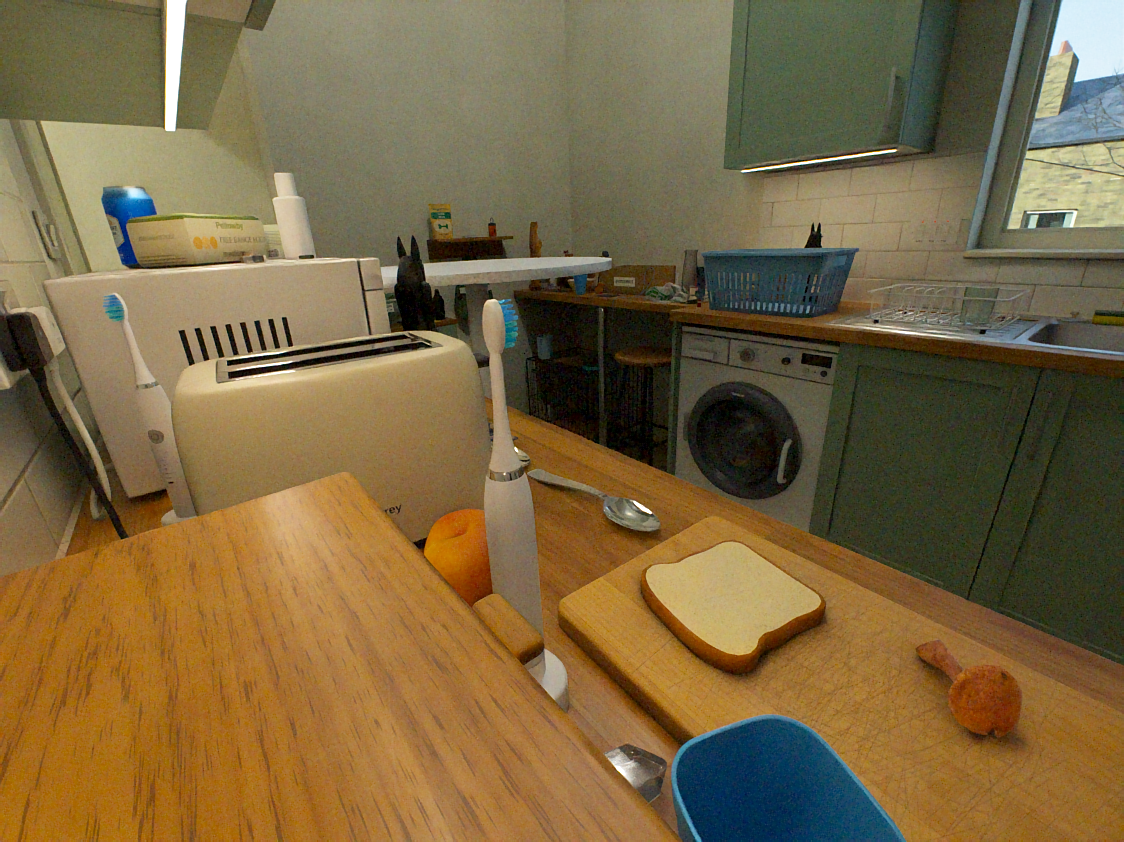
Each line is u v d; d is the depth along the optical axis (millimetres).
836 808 172
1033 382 1098
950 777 236
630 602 364
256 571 193
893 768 242
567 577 422
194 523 230
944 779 235
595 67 2576
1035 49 1420
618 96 2508
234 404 348
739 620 325
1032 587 1199
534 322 3055
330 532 218
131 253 738
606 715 297
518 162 2705
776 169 1916
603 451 666
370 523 223
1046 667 311
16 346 400
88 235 1511
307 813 108
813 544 448
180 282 547
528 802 109
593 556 448
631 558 442
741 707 279
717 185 2206
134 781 116
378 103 2193
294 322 631
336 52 2041
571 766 116
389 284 1181
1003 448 1172
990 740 251
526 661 154
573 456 655
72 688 142
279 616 168
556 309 3138
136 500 591
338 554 202
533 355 3116
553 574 426
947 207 1576
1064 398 1063
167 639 160
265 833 104
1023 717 262
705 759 184
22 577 195
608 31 2452
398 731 126
